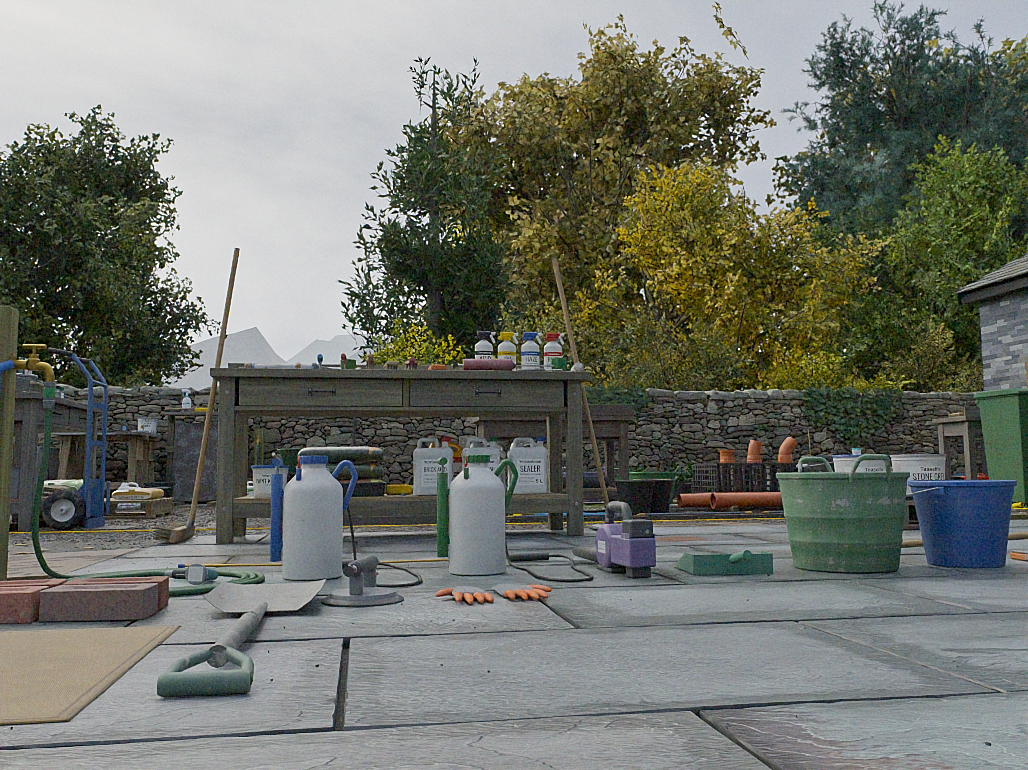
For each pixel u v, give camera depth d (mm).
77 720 1122
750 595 2200
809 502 2688
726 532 4443
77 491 5570
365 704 1185
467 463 2709
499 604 2077
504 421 7207
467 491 2679
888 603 2045
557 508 4290
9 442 2448
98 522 5741
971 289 12649
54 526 5439
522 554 3063
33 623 1869
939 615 1869
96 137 35047
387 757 966
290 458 9306
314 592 2112
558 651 1531
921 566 2814
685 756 960
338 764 944
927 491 2815
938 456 4621
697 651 1518
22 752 997
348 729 1083
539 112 23882
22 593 1869
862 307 17090
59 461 9679
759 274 15045
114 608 1895
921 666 1389
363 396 4184
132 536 4901
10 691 1264
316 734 1056
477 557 2656
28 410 5492
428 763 946
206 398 10453
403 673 1370
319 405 4146
